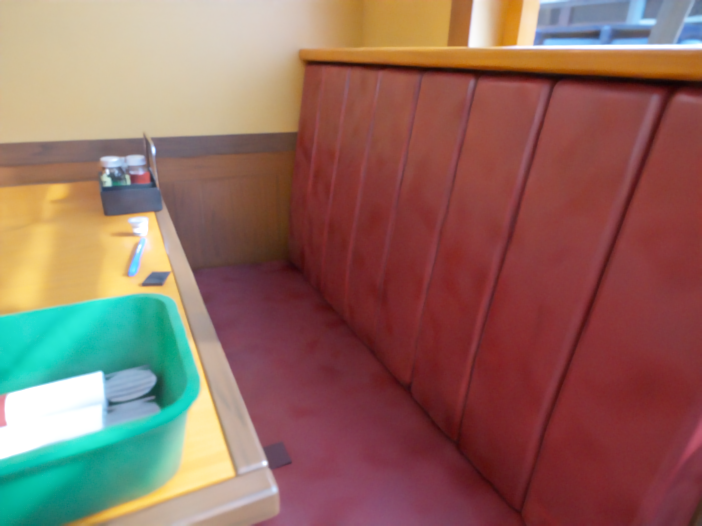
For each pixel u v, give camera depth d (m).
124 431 0.290
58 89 1.105
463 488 0.726
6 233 0.825
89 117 1.154
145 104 1.196
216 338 0.542
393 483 0.725
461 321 0.753
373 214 0.995
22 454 0.271
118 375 0.435
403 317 0.906
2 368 0.410
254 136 1.341
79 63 1.104
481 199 0.707
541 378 0.616
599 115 0.535
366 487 0.714
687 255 0.457
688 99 0.453
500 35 0.998
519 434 0.656
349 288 1.116
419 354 0.868
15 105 1.082
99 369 0.447
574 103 0.563
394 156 0.917
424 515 0.676
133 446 0.308
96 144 1.178
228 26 1.211
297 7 1.266
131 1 1.102
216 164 1.327
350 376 0.970
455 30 1.002
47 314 0.417
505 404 0.675
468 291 0.737
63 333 0.426
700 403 0.453
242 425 0.415
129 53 1.140
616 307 0.522
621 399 0.520
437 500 0.702
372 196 0.997
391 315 0.948
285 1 1.247
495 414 0.697
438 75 0.794
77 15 1.069
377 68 0.977
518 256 0.645
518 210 0.648
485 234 0.701
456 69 0.831
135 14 1.115
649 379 0.492
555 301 0.594
